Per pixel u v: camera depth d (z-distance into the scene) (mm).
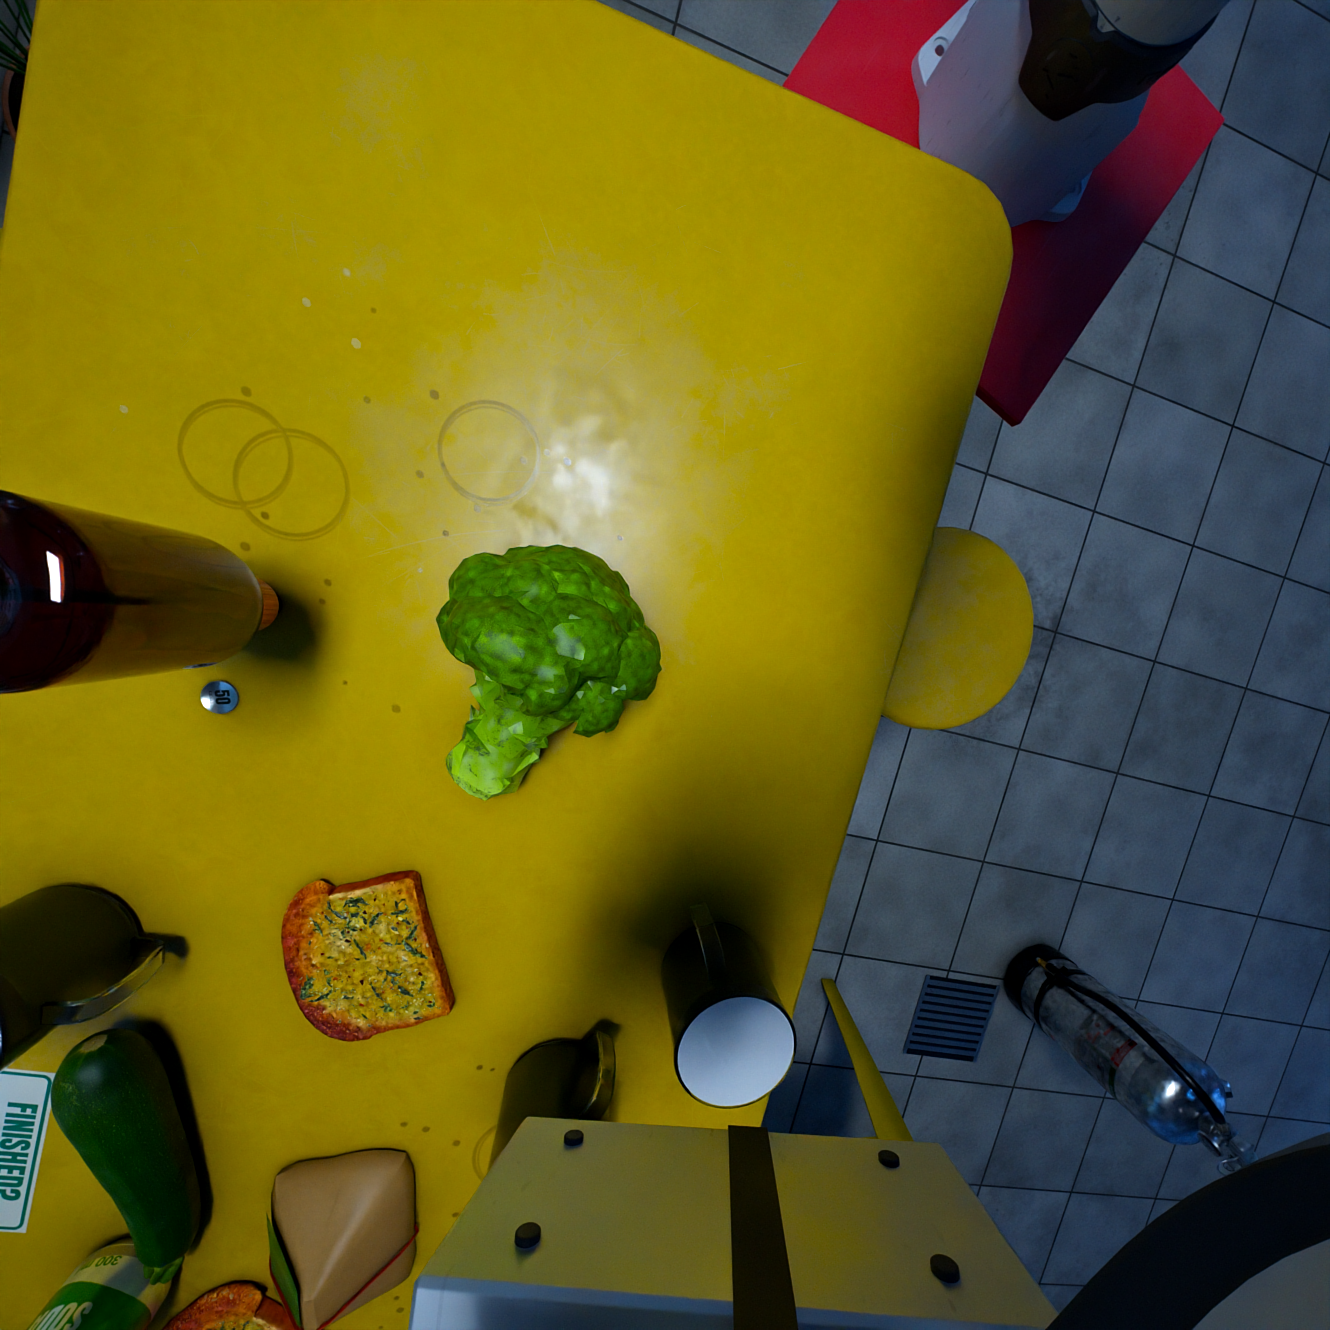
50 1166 394
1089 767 1375
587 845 426
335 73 341
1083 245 494
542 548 315
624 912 438
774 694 435
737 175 384
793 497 418
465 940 421
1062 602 1307
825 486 421
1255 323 1296
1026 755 1343
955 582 776
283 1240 393
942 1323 109
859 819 1294
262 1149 416
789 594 427
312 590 375
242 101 336
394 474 374
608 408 390
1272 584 1394
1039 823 1373
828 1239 130
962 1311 112
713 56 374
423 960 404
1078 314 501
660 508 404
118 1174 358
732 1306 112
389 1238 415
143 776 372
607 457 394
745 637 426
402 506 377
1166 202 501
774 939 461
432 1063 428
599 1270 120
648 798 429
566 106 363
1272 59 1223
